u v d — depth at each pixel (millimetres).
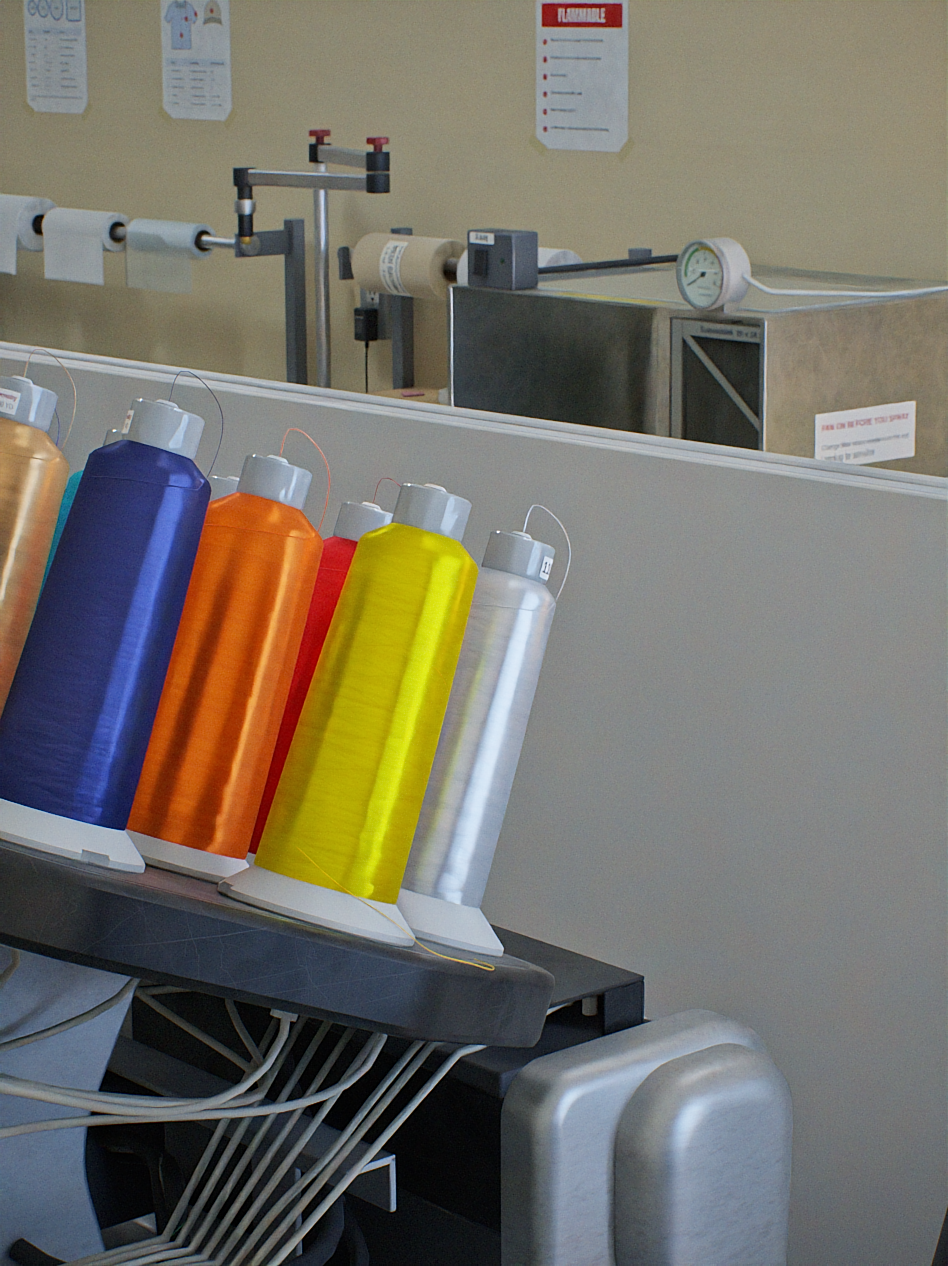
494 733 1073
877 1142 1457
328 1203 1053
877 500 1397
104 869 947
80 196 5975
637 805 1546
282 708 1060
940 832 1398
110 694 955
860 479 1419
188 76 5647
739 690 1480
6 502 1020
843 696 1430
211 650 1041
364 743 978
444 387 5222
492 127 5032
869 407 4025
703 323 4492
